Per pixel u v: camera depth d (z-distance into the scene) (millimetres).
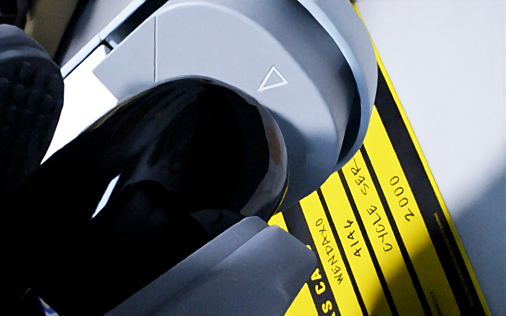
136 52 136
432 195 272
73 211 106
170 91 113
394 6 281
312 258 104
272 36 127
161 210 112
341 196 320
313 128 134
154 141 108
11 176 128
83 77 155
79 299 112
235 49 129
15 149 125
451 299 268
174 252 113
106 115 118
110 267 111
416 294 284
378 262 302
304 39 135
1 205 129
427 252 277
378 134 296
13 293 105
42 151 132
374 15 292
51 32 598
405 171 284
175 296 82
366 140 302
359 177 308
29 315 4337
